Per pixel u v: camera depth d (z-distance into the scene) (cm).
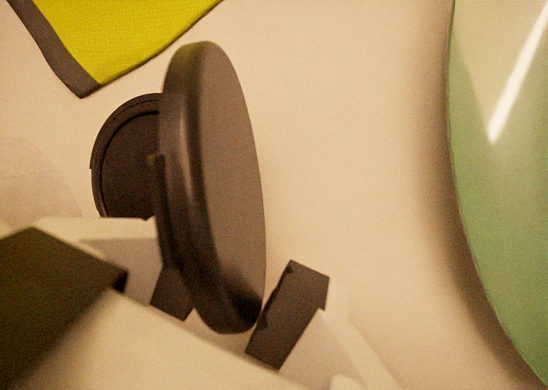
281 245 12.8
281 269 13.0
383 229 11.6
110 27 13.5
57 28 14.5
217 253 6.0
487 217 8.9
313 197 12.2
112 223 6.8
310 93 11.7
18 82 16.4
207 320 6.6
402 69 10.6
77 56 14.1
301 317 7.4
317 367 6.8
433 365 11.6
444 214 10.9
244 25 12.0
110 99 14.4
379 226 11.6
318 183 12.1
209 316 6.5
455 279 11.0
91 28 13.8
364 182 11.6
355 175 11.6
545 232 8.5
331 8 11.0
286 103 12.0
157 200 5.2
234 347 14.2
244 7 11.9
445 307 11.2
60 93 15.4
